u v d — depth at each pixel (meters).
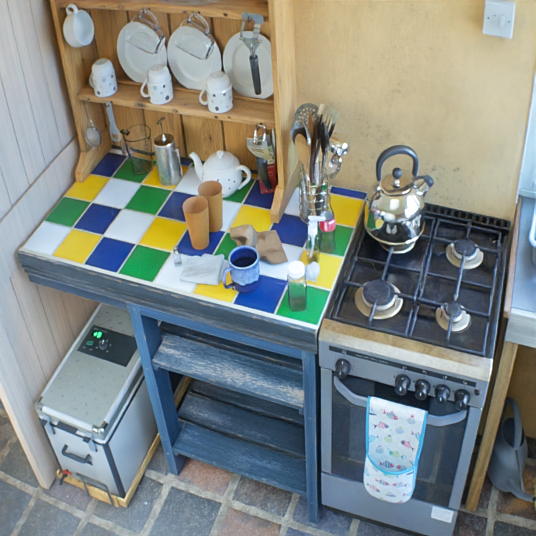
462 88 1.987
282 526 2.529
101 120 2.555
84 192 2.449
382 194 2.058
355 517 2.451
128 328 2.689
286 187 2.265
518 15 1.792
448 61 1.956
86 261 2.182
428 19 1.906
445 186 2.202
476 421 1.887
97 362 2.574
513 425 2.597
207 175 2.304
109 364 2.564
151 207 2.355
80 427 2.389
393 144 2.190
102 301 2.226
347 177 2.333
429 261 2.065
